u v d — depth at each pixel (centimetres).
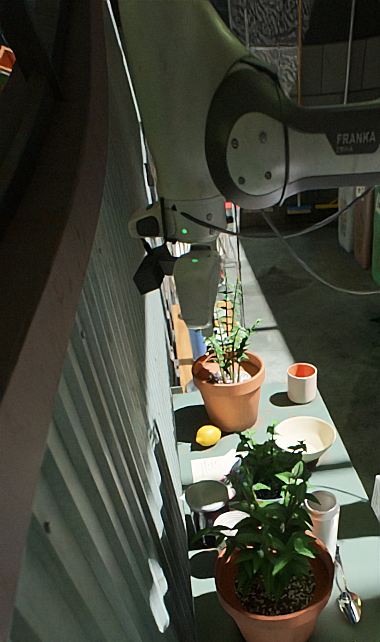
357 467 246.0
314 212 523.0
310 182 52.1
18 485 30.1
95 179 83.5
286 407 132.4
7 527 27.6
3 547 26.6
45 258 46.0
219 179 51.5
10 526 28.0
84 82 113.3
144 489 103.4
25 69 96.4
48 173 67.7
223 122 47.8
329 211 525.3
